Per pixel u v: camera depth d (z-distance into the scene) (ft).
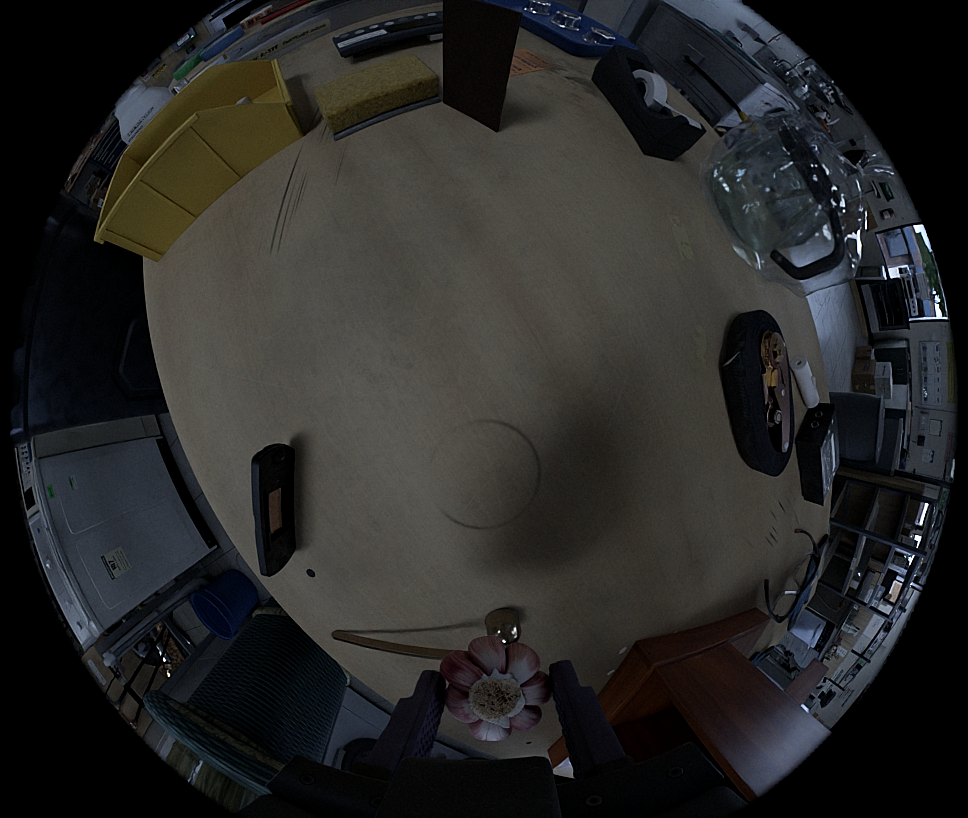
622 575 0.686
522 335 0.622
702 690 0.433
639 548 0.686
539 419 0.636
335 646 0.618
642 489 0.674
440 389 0.612
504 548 0.645
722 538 0.728
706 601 0.747
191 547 2.539
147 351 1.426
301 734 0.697
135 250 0.359
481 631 0.655
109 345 0.938
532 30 0.530
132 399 1.372
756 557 0.771
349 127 0.520
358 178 0.560
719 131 2.016
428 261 0.593
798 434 0.744
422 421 0.612
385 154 0.561
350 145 0.547
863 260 3.874
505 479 0.636
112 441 1.754
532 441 0.637
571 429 0.644
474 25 0.256
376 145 0.556
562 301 0.627
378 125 0.550
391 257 0.585
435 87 0.493
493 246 0.605
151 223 0.350
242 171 0.489
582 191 0.617
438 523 0.627
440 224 0.590
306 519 0.595
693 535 0.708
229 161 0.420
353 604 0.617
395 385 0.602
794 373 0.716
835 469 0.652
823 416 0.668
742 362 0.587
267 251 0.547
